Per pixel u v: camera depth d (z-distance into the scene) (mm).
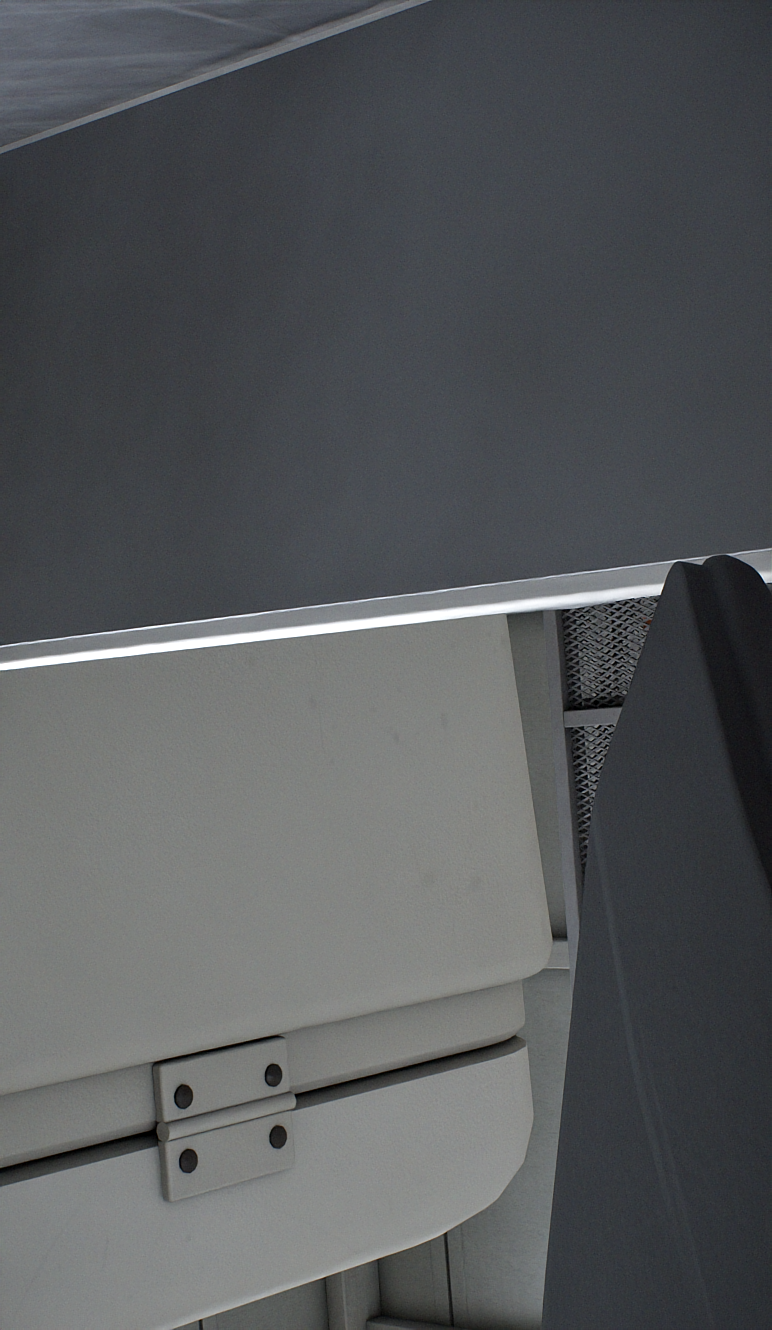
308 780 838
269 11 261
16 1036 726
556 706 3468
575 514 248
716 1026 68
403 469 264
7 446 312
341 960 840
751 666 74
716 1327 66
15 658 314
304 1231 836
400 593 265
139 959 768
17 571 312
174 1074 786
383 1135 868
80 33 264
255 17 263
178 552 290
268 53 276
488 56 253
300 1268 844
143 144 291
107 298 297
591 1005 82
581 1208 79
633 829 80
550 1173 4246
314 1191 838
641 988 76
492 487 255
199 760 799
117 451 297
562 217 247
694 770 74
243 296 280
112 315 296
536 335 250
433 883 882
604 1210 77
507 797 923
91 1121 763
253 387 280
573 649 3463
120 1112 773
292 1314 4433
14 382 310
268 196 277
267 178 277
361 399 268
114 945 760
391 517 265
